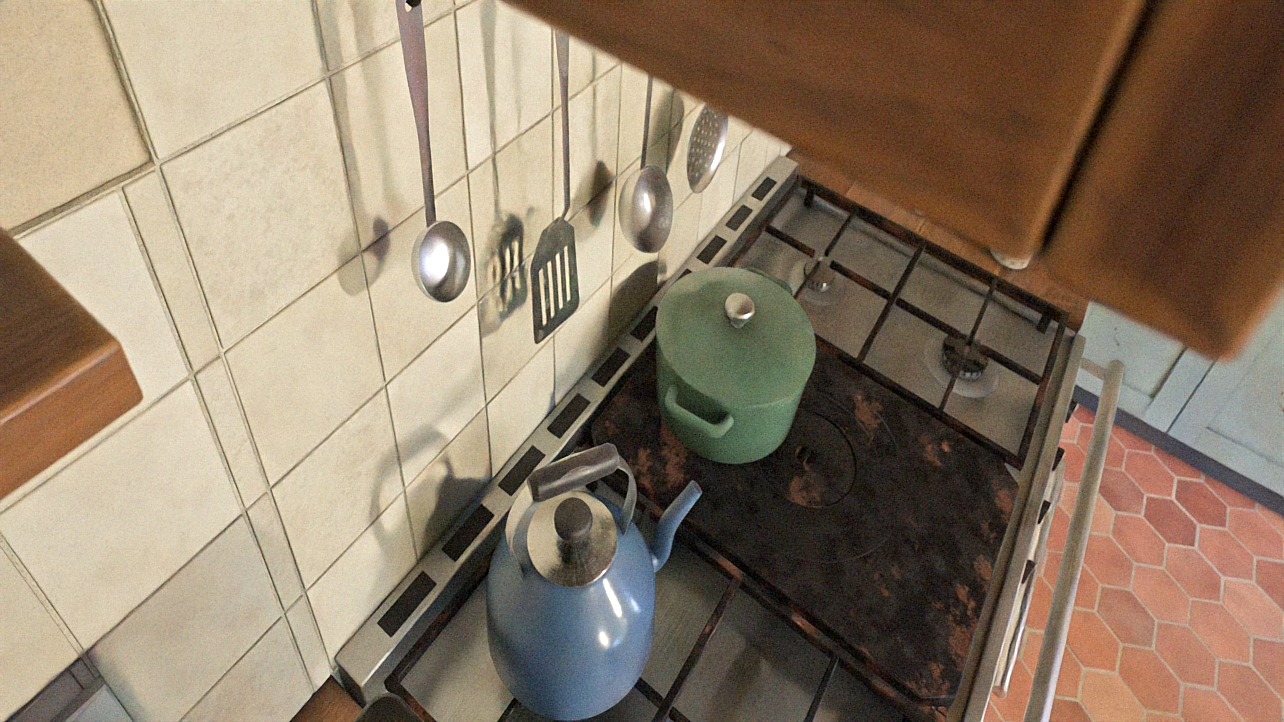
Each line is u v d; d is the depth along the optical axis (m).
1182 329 0.112
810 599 0.895
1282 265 0.102
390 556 0.834
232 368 0.566
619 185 0.981
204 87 0.472
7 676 0.503
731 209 1.365
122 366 0.270
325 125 0.559
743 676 0.881
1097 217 0.113
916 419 1.087
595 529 0.772
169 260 0.493
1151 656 1.943
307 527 0.699
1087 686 1.878
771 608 0.892
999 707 1.826
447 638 0.882
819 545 0.943
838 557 0.934
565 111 0.680
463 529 0.914
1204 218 0.105
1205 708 1.869
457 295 0.623
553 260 0.785
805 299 1.306
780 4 0.128
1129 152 0.106
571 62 0.794
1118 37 0.102
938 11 0.114
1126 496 2.261
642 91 0.944
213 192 0.502
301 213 0.569
